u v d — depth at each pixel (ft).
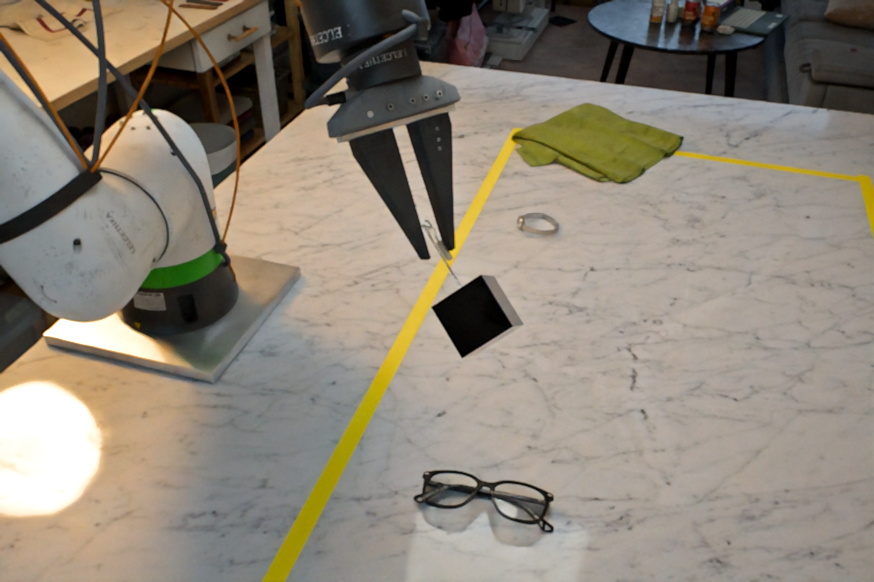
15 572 2.373
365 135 2.111
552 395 3.035
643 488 2.666
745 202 4.308
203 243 3.134
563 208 4.230
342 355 3.214
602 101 5.468
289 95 11.511
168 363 3.084
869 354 3.259
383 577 2.374
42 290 2.428
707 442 2.843
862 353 3.264
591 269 3.752
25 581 2.349
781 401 3.023
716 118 5.249
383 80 2.054
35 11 6.660
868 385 3.103
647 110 5.346
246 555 2.432
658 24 10.506
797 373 3.157
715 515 2.577
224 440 2.823
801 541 2.498
